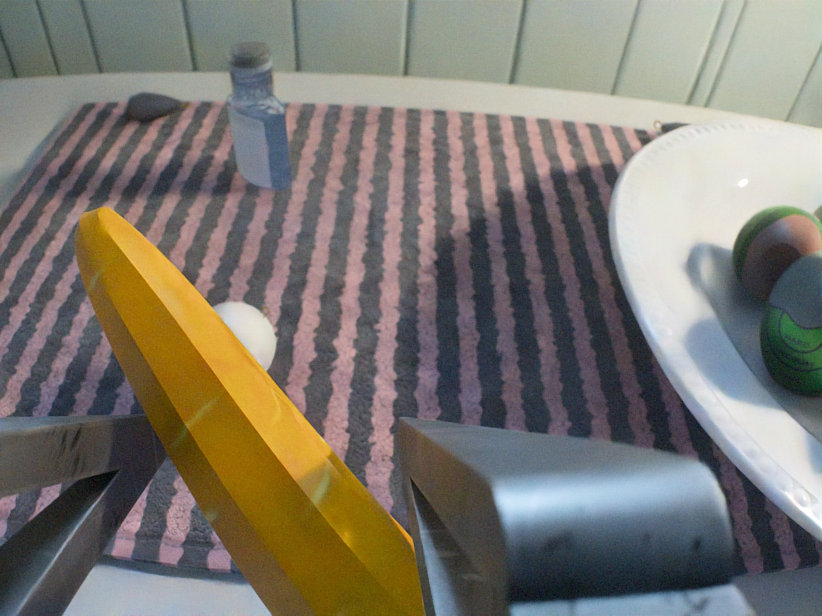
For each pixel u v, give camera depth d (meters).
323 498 0.097
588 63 0.480
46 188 0.293
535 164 0.328
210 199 0.291
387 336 0.239
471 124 0.351
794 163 0.295
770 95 0.488
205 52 0.478
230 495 0.095
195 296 0.111
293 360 0.229
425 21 0.458
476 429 0.087
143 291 0.105
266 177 0.288
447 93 0.385
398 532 0.104
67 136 0.327
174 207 0.286
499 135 0.345
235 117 0.269
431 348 0.236
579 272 0.271
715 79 0.483
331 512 0.095
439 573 0.082
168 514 0.184
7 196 0.294
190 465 0.099
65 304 0.240
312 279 0.258
